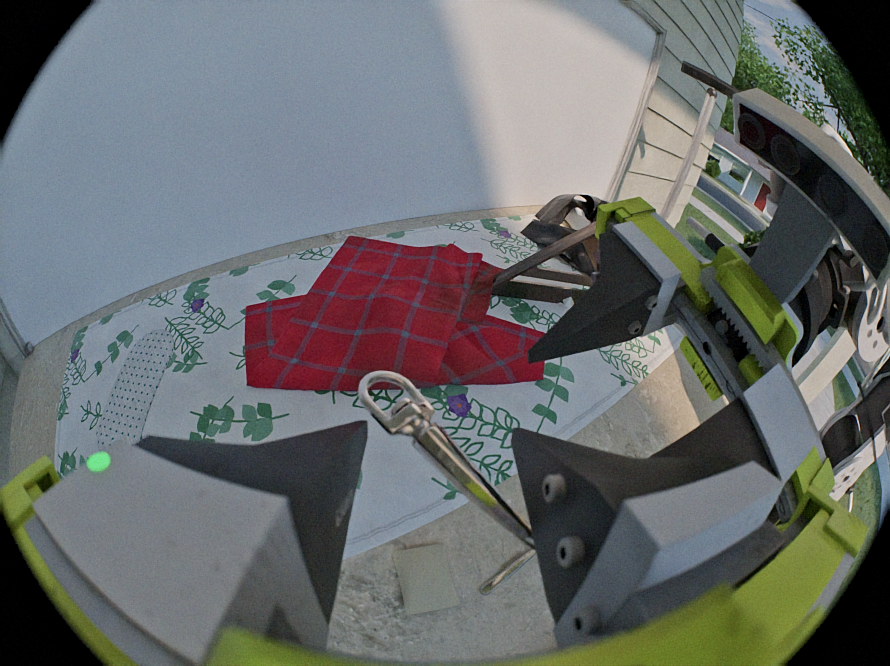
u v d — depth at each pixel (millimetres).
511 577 199
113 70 107
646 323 126
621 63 458
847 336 481
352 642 144
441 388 318
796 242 60
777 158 54
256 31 205
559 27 358
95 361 238
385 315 348
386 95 362
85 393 204
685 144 867
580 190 715
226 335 316
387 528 217
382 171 452
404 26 289
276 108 301
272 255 427
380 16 264
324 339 334
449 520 230
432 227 531
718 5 321
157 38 124
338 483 60
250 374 289
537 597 186
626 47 424
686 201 1214
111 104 140
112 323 284
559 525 55
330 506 53
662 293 111
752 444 61
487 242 523
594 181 715
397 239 491
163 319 311
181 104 218
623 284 113
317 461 52
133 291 328
